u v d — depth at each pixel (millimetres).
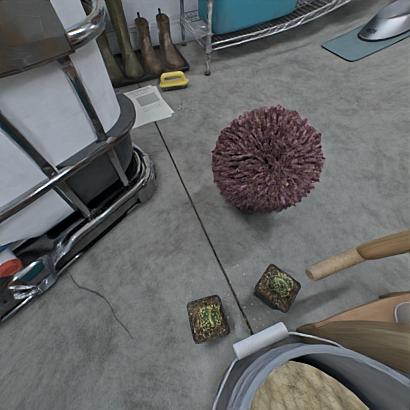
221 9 1127
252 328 589
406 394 279
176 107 1144
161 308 625
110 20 1332
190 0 1399
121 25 1207
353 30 1425
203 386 532
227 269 676
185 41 1542
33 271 633
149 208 811
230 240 727
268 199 560
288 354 262
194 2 1413
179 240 735
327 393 355
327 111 1065
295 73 1259
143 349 575
